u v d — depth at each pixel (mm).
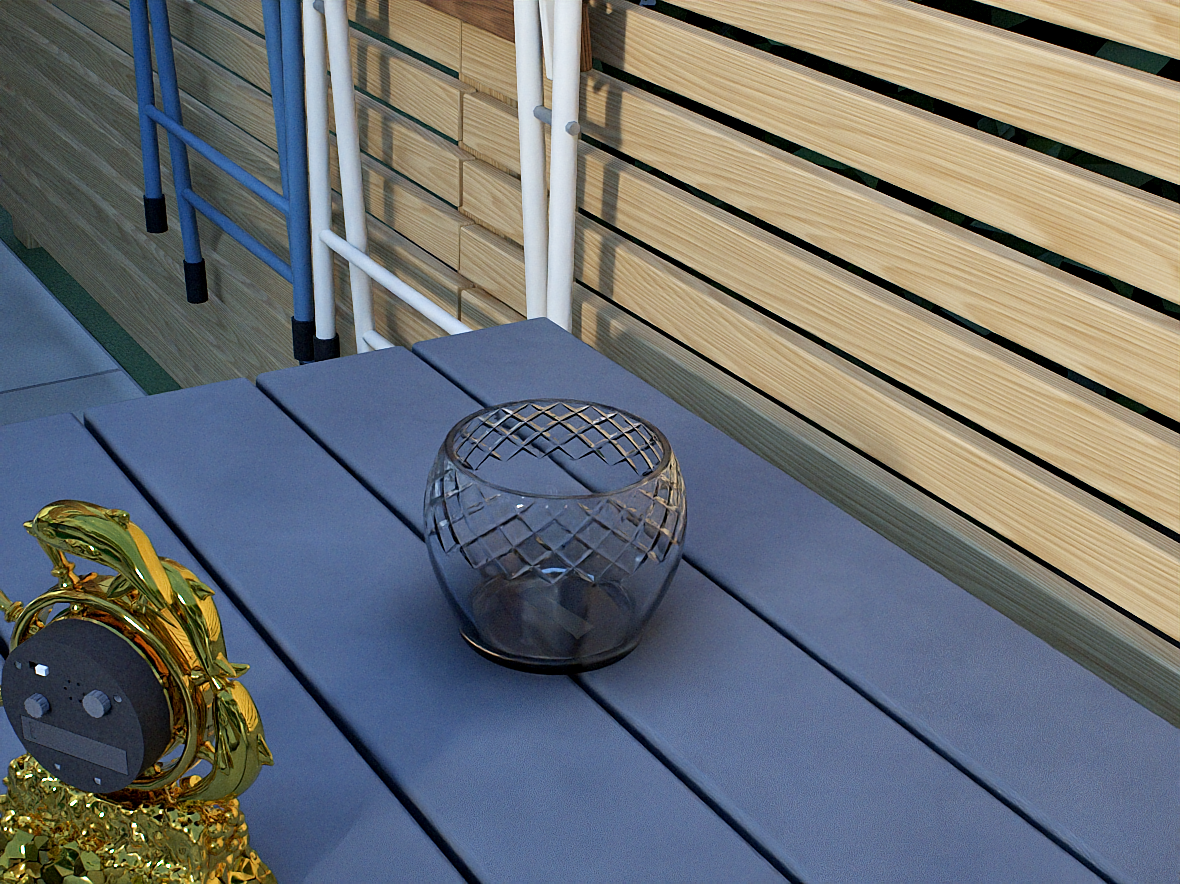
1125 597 931
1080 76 881
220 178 1948
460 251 1494
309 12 1497
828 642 838
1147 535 919
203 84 1932
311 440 1010
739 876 682
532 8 1188
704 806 721
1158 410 884
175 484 953
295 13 1540
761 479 989
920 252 1008
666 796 726
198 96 1953
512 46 1349
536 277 1283
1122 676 943
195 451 990
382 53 1542
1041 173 918
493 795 721
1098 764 759
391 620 839
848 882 682
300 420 1040
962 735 774
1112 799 737
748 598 875
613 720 774
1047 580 987
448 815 708
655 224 1234
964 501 1022
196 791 622
